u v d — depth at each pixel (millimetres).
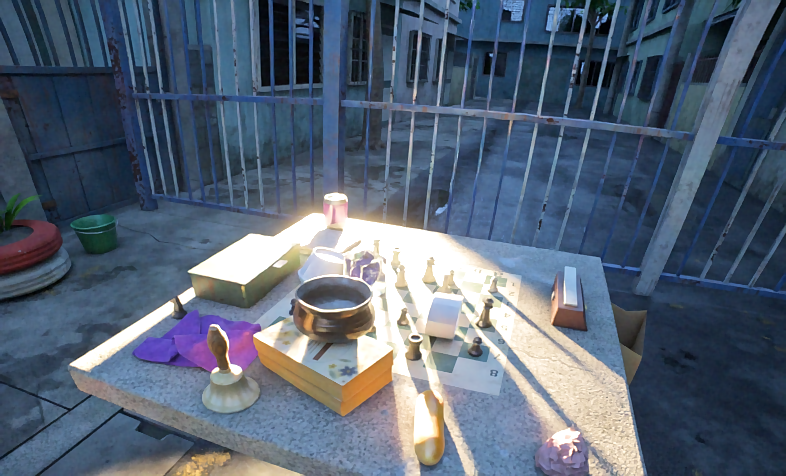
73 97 2424
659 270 2061
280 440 515
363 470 480
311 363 565
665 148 1825
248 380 593
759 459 1193
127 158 2929
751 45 1516
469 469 485
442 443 497
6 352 1495
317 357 578
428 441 494
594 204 2055
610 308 858
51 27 3478
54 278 1950
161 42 2904
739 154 4674
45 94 2274
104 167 2765
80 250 2371
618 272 2164
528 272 1006
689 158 1778
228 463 1123
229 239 2632
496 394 613
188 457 1131
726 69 1577
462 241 1170
